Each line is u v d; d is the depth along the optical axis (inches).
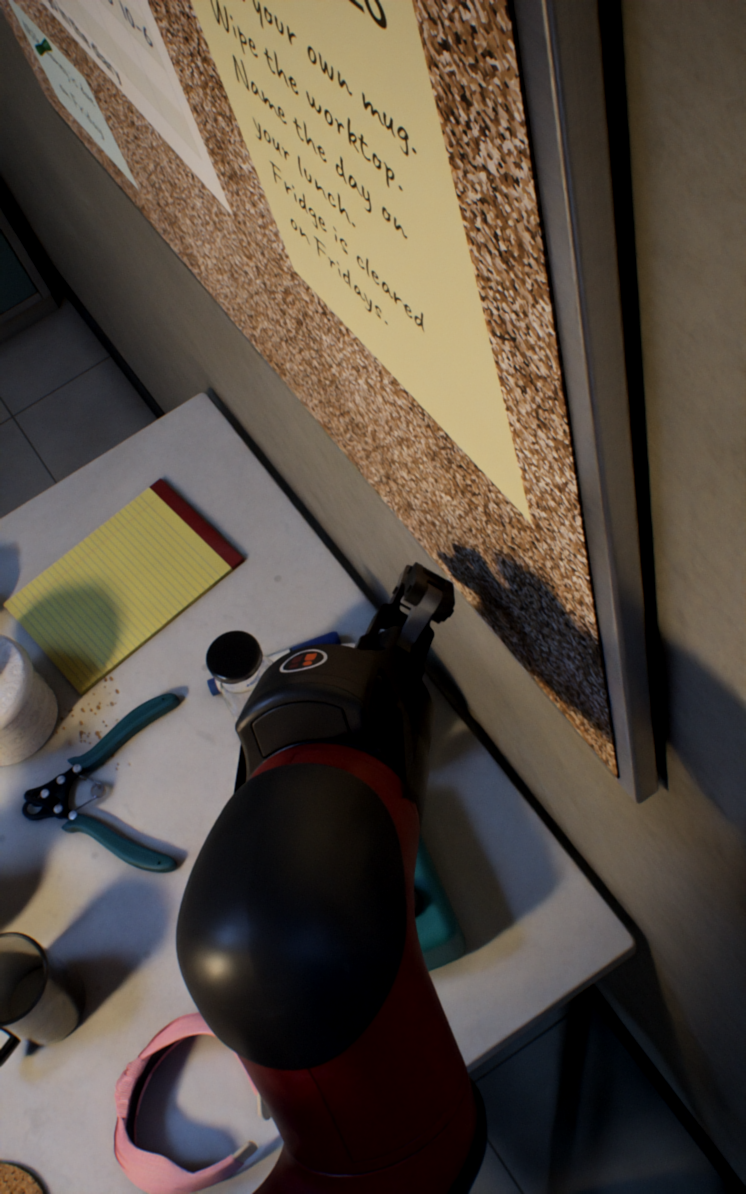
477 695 46.39
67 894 50.16
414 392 25.16
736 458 16.83
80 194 60.88
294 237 26.17
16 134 69.80
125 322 79.06
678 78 12.91
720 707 23.40
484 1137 23.44
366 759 23.90
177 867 49.81
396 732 25.21
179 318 56.30
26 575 57.67
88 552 57.32
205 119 27.02
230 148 26.63
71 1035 47.53
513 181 15.51
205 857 21.92
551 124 13.95
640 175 14.69
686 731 26.18
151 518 57.52
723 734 24.18
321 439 43.18
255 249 30.25
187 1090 45.80
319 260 25.52
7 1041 46.82
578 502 20.54
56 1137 45.92
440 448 26.17
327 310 27.61
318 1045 20.72
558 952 45.57
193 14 23.19
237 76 22.91
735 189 13.19
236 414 58.74
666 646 24.04
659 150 14.02
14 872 51.03
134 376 96.43
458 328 20.47
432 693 51.16
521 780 49.21
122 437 98.90
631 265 16.19
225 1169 43.06
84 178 56.29
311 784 22.49
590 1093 70.87
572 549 22.34
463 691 48.69
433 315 21.20
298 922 20.24
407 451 28.91
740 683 21.74
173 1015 47.15
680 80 12.90
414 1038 21.74
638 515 21.24
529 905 46.53
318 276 26.35
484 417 22.09
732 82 12.19
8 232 98.79
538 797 48.04
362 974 20.58
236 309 37.20
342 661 24.93
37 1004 44.54
